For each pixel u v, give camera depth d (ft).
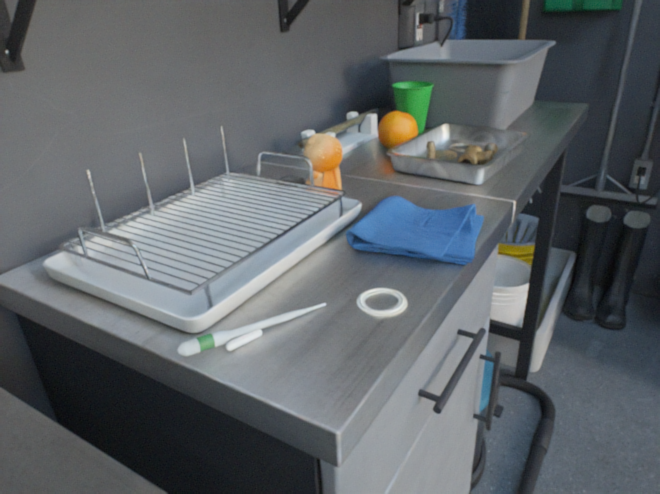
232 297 1.650
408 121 3.118
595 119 6.411
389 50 4.415
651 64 5.880
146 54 2.370
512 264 6.234
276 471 1.496
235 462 1.607
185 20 2.518
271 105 3.215
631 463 4.556
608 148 6.245
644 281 6.874
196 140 2.741
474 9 5.664
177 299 1.750
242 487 1.650
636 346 5.991
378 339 1.520
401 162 2.830
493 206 2.385
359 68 4.045
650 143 6.147
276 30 3.109
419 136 3.123
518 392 5.408
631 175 6.311
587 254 6.590
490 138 3.228
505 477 4.487
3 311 2.052
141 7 2.298
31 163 2.026
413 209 2.275
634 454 4.641
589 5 5.727
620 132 6.324
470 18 5.703
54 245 2.179
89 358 1.875
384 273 1.871
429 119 3.683
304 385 1.357
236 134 2.997
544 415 4.985
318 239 2.042
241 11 2.828
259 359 1.462
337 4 3.604
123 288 1.834
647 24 5.751
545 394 5.217
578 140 6.613
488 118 3.461
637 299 6.860
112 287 1.844
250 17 2.897
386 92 4.530
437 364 1.986
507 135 3.161
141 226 2.278
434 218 2.215
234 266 1.706
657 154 6.210
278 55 3.173
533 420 5.054
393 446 1.721
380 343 1.503
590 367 5.704
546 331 5.523
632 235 6.215
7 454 1.151
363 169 2.964
